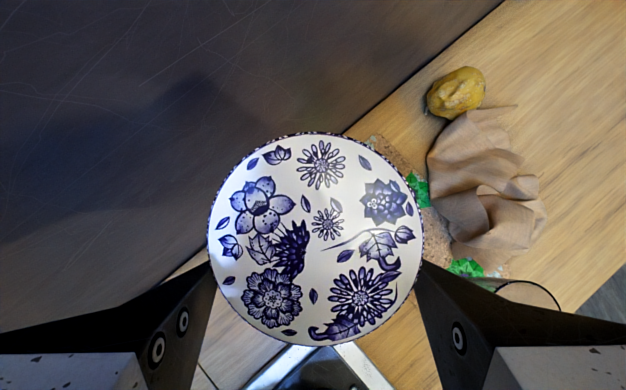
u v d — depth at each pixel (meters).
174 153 0.169
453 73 0.412
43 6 0.072
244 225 0.106
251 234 0.106
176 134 0.155
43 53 0.081
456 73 0.407
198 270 0.114
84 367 0.064
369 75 0.309
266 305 0.108
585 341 0.072
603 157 0.458
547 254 0.442
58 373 0.063
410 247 0.105
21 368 0.064
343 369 0.388
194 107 0.147
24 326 0.223
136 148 0.142
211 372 0.415
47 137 0.103
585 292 0.437
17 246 0.140
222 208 0.107
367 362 0.404
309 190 0.103
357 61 0.251
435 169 0.432
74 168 0.124
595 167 0.456
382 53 0.279
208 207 0.297
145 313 0.084
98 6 0.081
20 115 0.090
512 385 0.062
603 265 0.442
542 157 0.456
